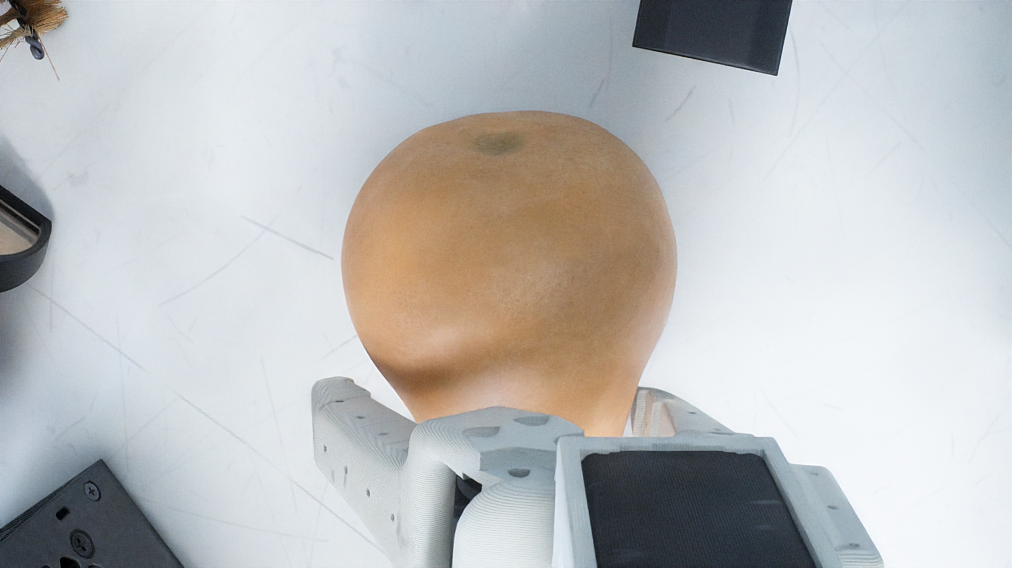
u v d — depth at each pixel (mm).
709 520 133
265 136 278
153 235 291
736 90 255
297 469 302
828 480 192
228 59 274
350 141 274
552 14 258
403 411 292
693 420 235
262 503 307
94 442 312
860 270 261
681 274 269
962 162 250
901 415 269
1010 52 241
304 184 279
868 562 167
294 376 295
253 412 300
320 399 232
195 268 291
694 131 259
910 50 245
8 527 305
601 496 139
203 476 308
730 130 258
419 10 263
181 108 280
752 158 258
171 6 273
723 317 270
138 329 299
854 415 271
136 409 306
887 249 258
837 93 251
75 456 315
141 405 306
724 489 141
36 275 301
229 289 291
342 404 228
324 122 274
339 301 286
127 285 296
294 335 291
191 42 274
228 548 314
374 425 217
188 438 306
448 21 262
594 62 259
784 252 263
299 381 295
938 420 267
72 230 295
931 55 245
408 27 264
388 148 273
